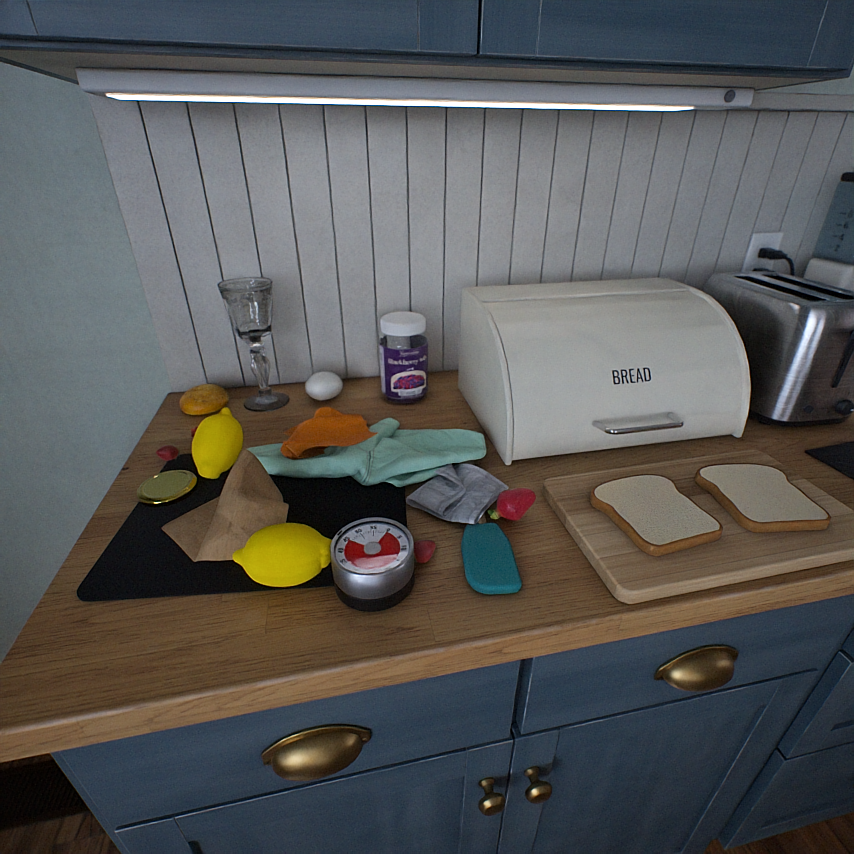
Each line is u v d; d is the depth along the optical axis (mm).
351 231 799
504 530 552
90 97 651
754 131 856
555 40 467
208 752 459
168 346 826
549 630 438
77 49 417
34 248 728
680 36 487
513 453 664
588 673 530
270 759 478
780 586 482
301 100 559
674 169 859
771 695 650
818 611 568
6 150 667
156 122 678
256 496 521
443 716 512
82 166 693
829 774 873
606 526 531
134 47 422
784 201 932
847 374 716
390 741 514
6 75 631
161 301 790
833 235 881
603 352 678
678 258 944
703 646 551
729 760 745
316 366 898
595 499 554
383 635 431
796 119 861
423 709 498
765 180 904
